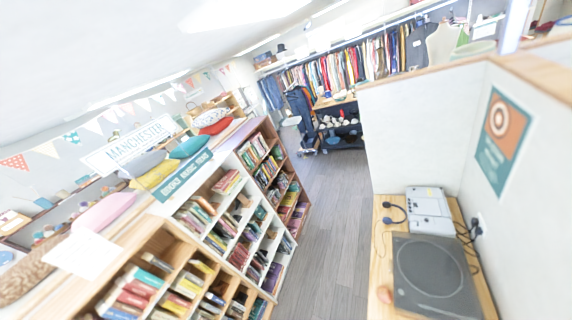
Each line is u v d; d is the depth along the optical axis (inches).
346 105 130.84
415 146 44.21
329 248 84.60
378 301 37.83
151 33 29.41
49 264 35.51
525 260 23.78
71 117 70.86
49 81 29.04
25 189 72.64
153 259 38.64
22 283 33.05
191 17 29.10
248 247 65.92
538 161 20.61
